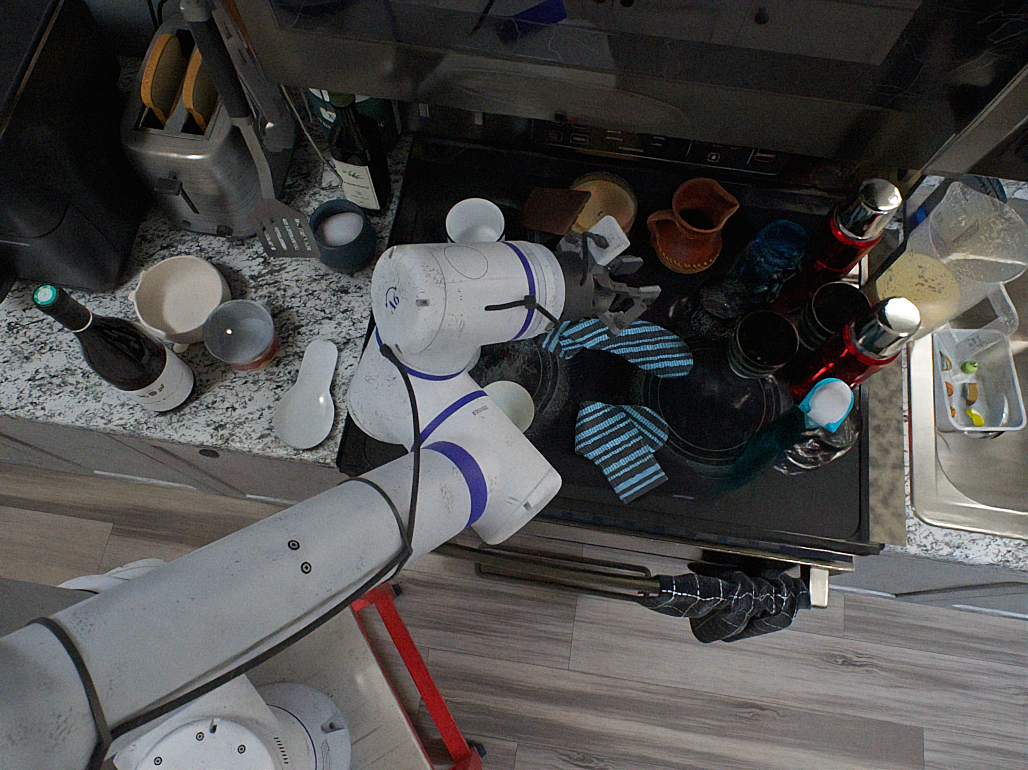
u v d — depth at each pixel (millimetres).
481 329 666
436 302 619
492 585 1847
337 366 1059
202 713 793
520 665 1786
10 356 1057
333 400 1042
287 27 547
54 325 1073
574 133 1032
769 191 1152
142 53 1227
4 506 1892
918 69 495
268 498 1746
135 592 424
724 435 1034
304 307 1089
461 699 1759
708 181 997
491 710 1752
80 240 980
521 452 700
